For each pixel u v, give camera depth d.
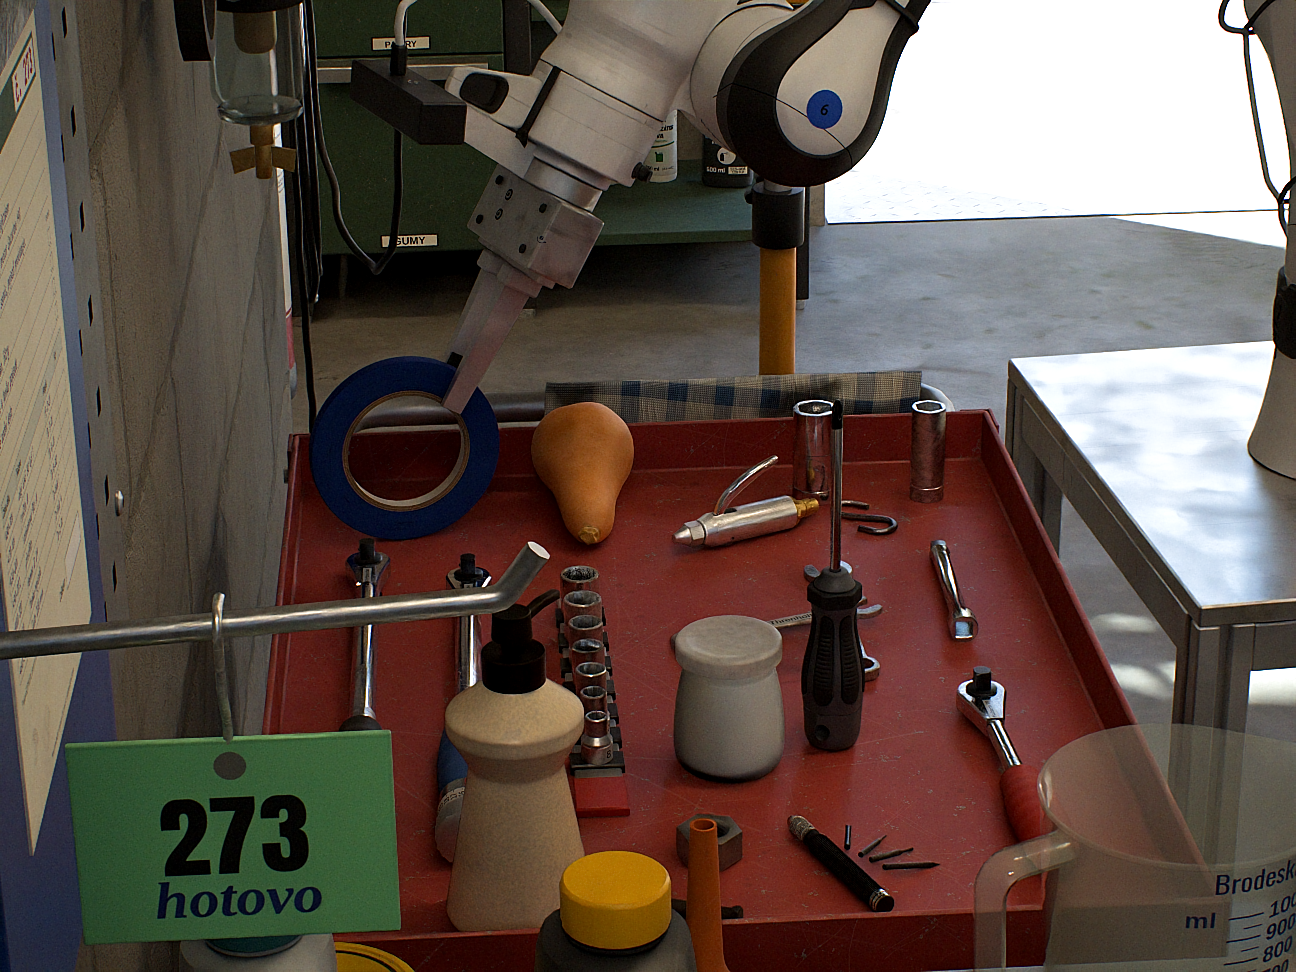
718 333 4.573
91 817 0.632
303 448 1.967
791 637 1.755
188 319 1.786
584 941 0.993
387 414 2.026
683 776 1.599
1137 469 2.162
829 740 1.617
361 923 0.647
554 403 2.026
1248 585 1.976
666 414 2.035
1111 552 2.141
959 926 1.405
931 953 1.410
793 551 1.869
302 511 1.935
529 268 1.801
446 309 4.688
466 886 1.423
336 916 0.646
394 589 1.823
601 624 1.701
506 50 4.464
